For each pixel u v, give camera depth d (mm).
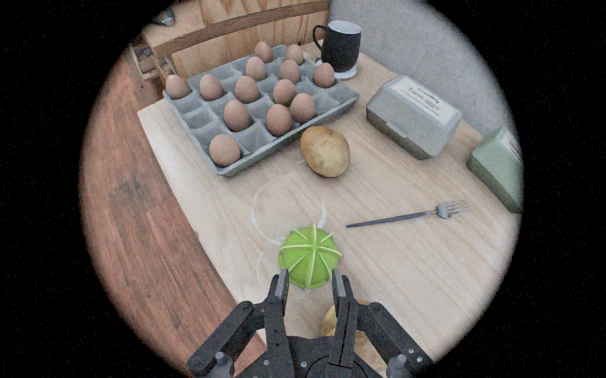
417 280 240
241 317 121
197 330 810
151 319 806
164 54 343
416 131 303
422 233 272
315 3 466
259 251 249
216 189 289
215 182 294
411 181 315
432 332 209
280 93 324
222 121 320
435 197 303
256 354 783
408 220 281
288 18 458
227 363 95
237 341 113
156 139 330
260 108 352
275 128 298
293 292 228
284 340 100
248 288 227
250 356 777
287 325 211
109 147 1283
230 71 402
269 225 267
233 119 292
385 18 426
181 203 275
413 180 316
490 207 300
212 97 338
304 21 492
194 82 375
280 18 445
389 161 333
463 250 262
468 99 389
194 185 290
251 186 294
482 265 251
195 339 790
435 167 333
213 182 294
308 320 214
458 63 362
